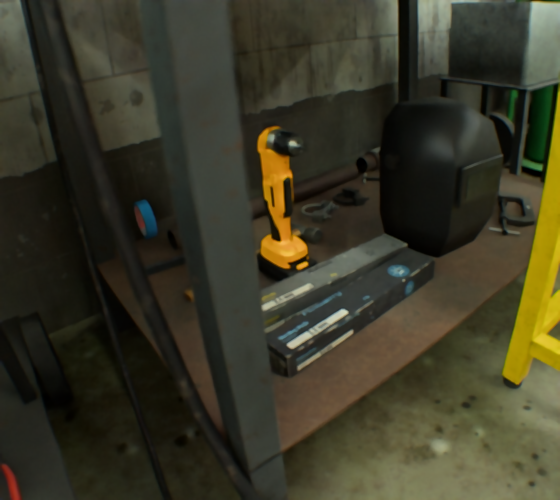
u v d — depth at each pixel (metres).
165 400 0.876
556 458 0.659
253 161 1.312
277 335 0.661
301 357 0.638
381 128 1.599
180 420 0.827
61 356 1.015
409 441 0.739
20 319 0.832
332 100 1.415
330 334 0.667
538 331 0.751
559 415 0.736
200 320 0.437
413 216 0.864
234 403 0.446
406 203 0.868
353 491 0.664
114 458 0.750
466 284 0.803
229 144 0.342
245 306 0.408
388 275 0.778
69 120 0.853
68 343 1.059
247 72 1.200
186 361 0.687
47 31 0.325
